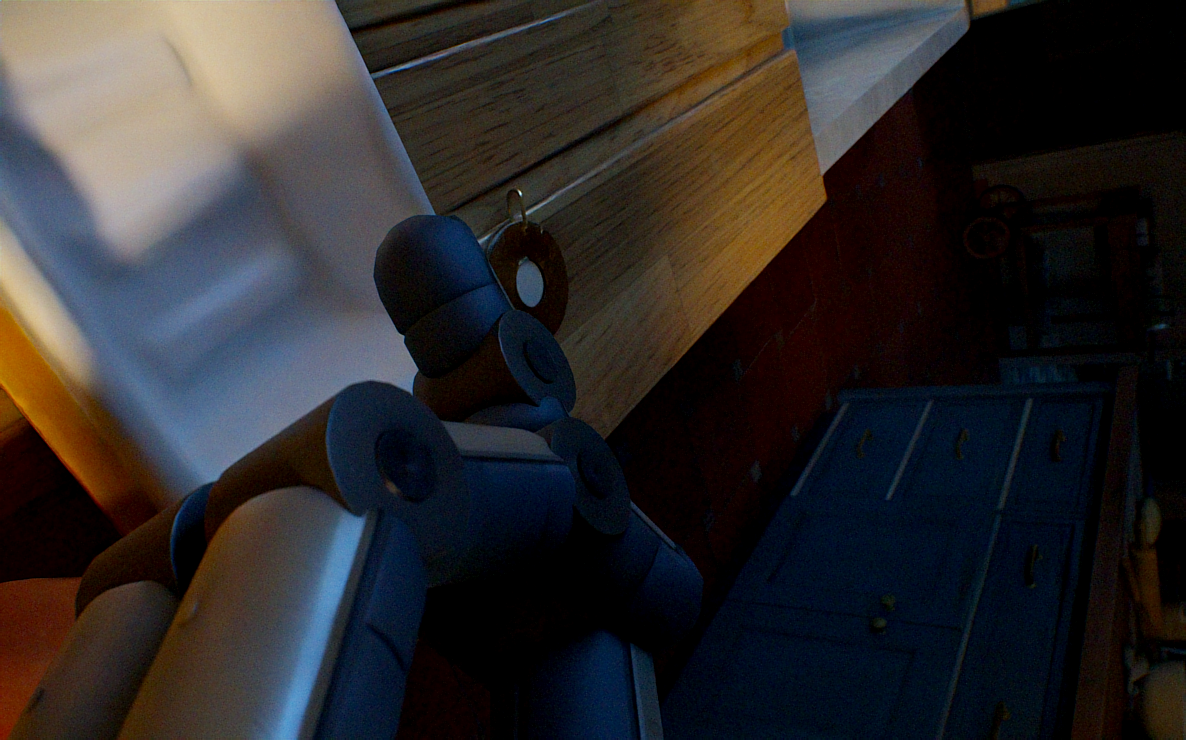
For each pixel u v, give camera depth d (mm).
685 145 394
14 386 138
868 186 3486
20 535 170
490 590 117
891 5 1107
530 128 304
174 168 175
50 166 156
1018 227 4573
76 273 159
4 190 148
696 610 116
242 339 185
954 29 1013
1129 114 6869
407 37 263
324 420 73
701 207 405
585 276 328
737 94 440
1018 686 1668
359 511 71
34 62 155
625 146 362
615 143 355
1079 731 1485
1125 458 2094
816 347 2969
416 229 129
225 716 56
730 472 2414
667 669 2085
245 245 188
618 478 112
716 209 417
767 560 2222
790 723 1731
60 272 155
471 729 1554
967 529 2087
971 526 2092
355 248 199
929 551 2060
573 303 321
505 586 120
